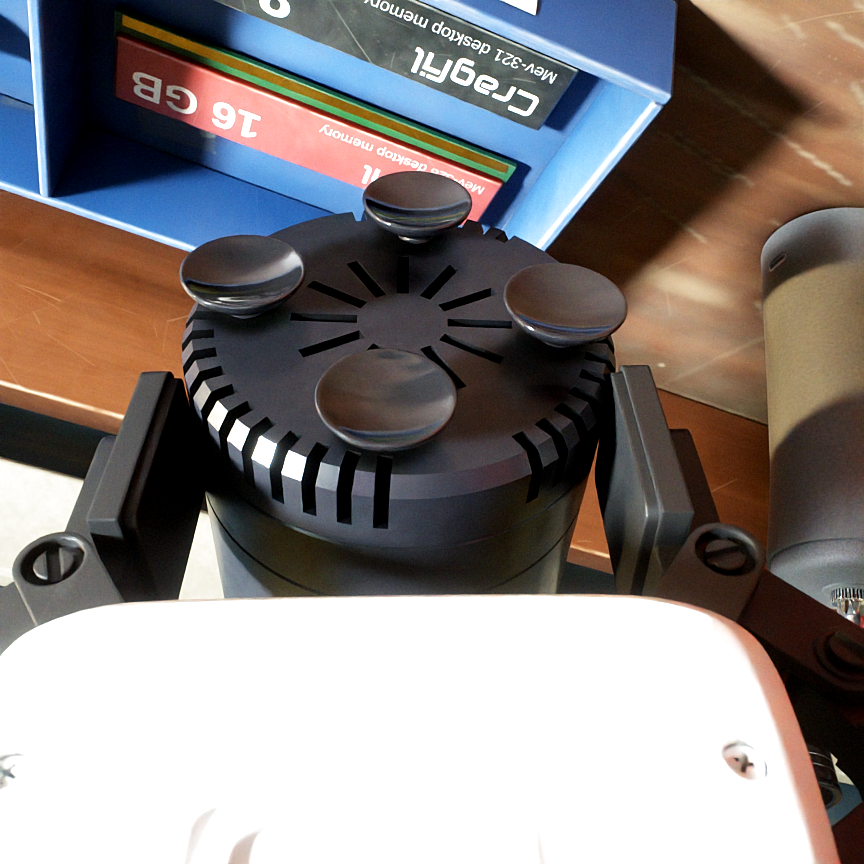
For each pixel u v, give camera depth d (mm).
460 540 161
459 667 107
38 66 251
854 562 251
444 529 157
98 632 112
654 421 158
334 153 306
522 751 99
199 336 174
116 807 95
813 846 94
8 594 141
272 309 179
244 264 177
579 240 342
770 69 261
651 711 103
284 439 155
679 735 101
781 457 282
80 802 96
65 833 94
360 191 331
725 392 423
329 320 180
